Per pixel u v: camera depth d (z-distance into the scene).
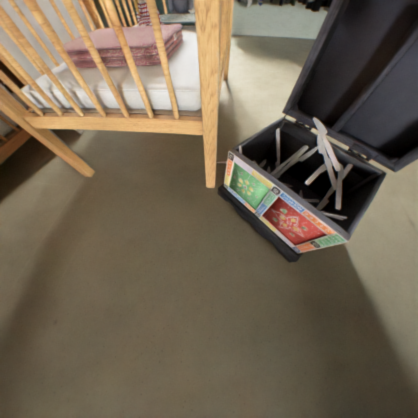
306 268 0.444
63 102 0.377
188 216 0.543
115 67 0.397
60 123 0.399
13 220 0.547
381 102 0.303
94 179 0.645
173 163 0.686
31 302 0.407
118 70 0.383
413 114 0.275
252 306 0.398
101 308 0.400
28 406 0.298
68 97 0.332
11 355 0.344
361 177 0.371
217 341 0.361
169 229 0.519
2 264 0.462
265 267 0.449
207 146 0.406
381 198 0.569
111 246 0.490
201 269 0.450
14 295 0.415
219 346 0.356
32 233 0.518
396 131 0.308
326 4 1.454
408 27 0.224
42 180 0.650
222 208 0.558
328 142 0.386
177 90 0.326
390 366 0.320
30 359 0.341
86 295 0.417
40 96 0.366
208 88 0.273
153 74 0.361
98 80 0.355
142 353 0.351
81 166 0.595
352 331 0.361
